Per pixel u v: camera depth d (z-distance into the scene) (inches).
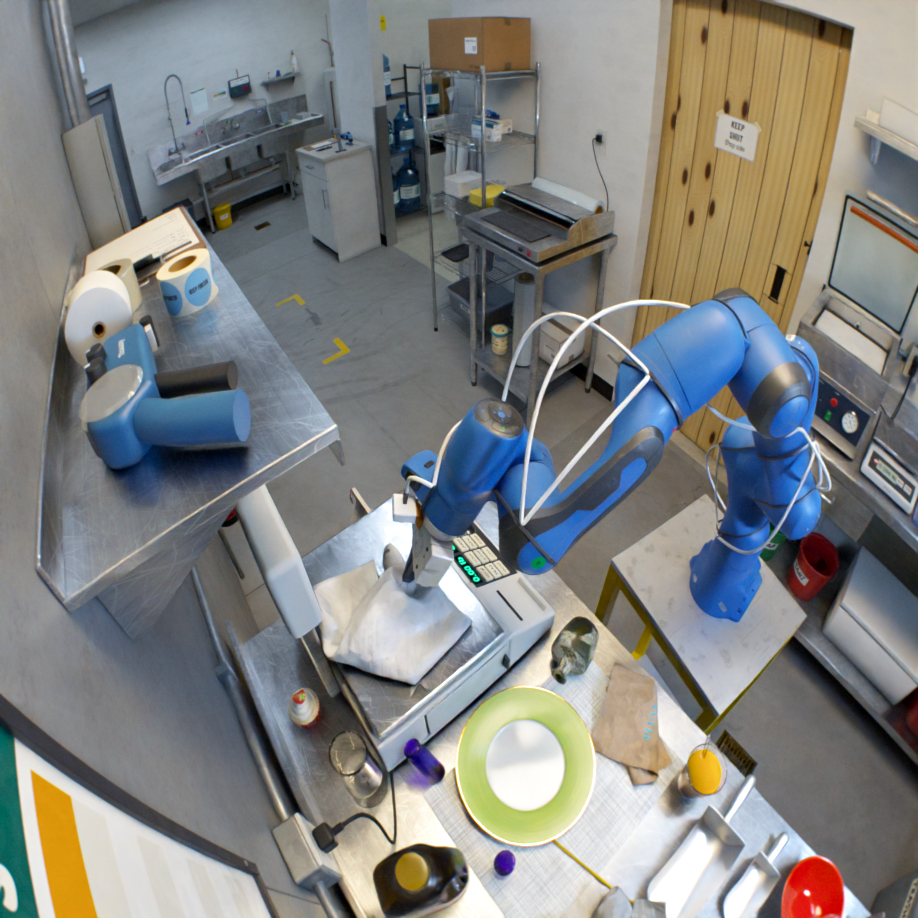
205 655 27.24
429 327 139.47
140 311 21.02
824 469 24.03
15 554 8.53
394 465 104.16
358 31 135.58
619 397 23.57
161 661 17.70
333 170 152.82
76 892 5.06
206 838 12.61
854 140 46.38
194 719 18.46
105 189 35.30
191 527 12.40
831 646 60.97
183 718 17.01
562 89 87.74
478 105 109.67
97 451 13.24
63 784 6.48
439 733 34.39
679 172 80.57
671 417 22.66
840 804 51.68
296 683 37.07
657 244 92.35
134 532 11.88
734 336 20.86
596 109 83.58
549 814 29.45
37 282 16.46
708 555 39.38
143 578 14.38
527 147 103.32
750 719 64.14
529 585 39.48
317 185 161.75
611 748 32.24
